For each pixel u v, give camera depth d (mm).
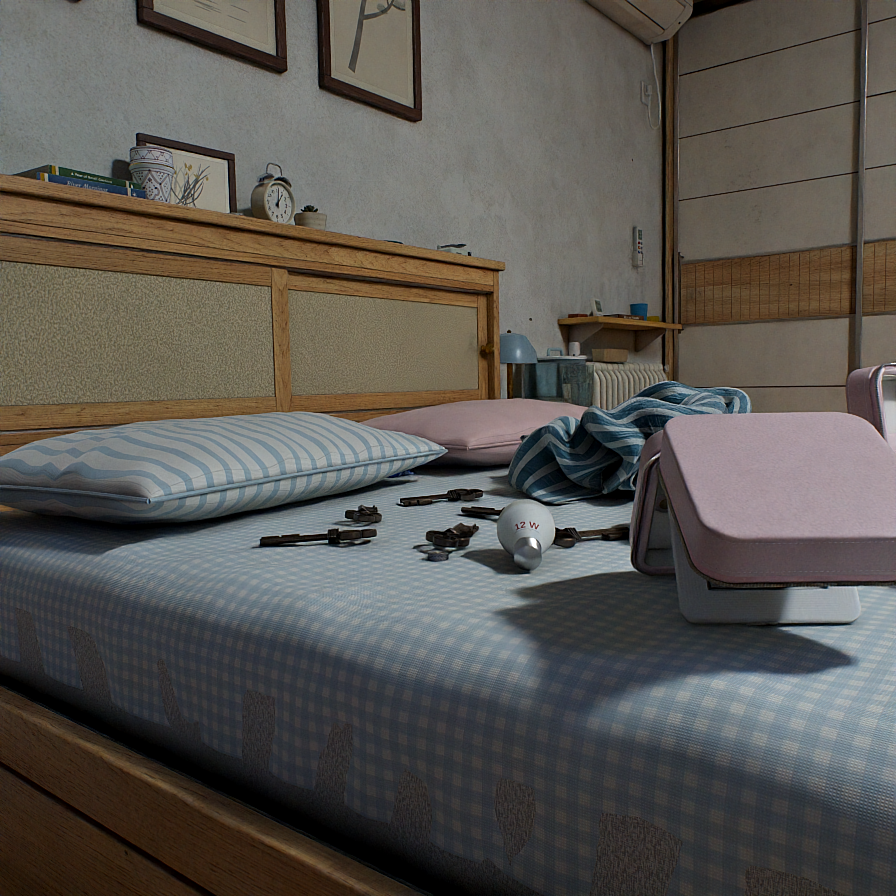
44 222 1348
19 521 1128
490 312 2356
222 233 1620
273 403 1740
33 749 840
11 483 1045
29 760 848
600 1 3093
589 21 3118
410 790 586
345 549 893
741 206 3486
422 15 2369
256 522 1062
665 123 3677
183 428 1135
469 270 2251
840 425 588
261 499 1089
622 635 581
